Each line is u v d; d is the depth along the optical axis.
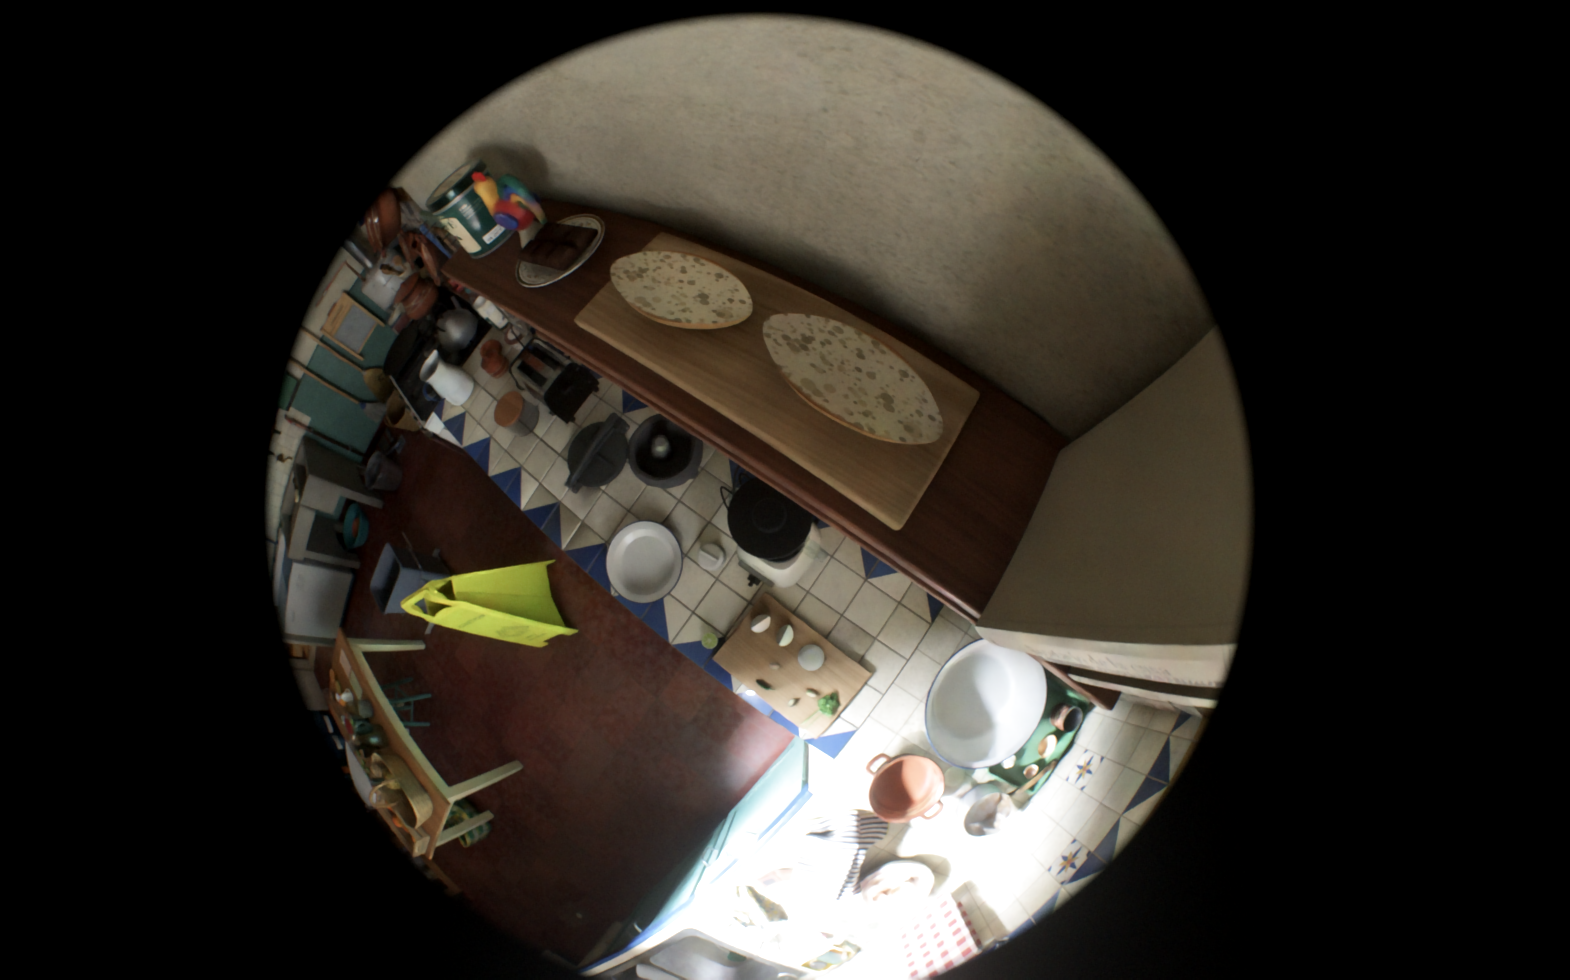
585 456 1.129
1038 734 0.896
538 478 1.213
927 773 0.912
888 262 0.268
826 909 0.847
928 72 0.101
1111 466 0.186
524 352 1.111
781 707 0.991
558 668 1.985
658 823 1.761
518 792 1.849
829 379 0.278
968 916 0.610
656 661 1.945
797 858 0.847
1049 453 0.289
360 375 2.018
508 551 2.149
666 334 0.329
